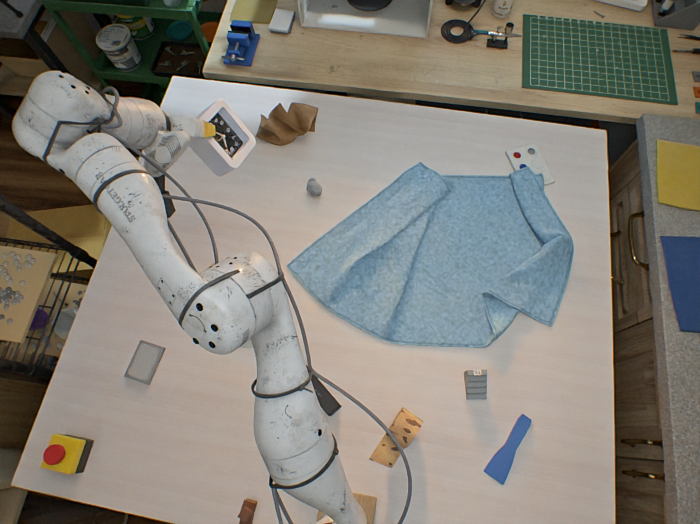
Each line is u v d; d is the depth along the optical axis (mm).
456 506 922
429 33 1413
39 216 1905
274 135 1251
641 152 1211
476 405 992
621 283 1296
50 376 1140
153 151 680
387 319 1048
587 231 1135
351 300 1082
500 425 976
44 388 1656
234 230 1161
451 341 1040
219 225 1167
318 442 544
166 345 1057
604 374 1009
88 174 489
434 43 1398
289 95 1313
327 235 1144
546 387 1002
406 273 1088
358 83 1348
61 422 1000
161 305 1093
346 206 1177
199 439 981
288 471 535
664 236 1090
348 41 1409
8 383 1484
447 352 1036
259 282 488
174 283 463
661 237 1089
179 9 1531
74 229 1876
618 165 1416
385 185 1197
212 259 1133
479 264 1106
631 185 1319
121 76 1834
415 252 1109
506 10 1398
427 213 1145
